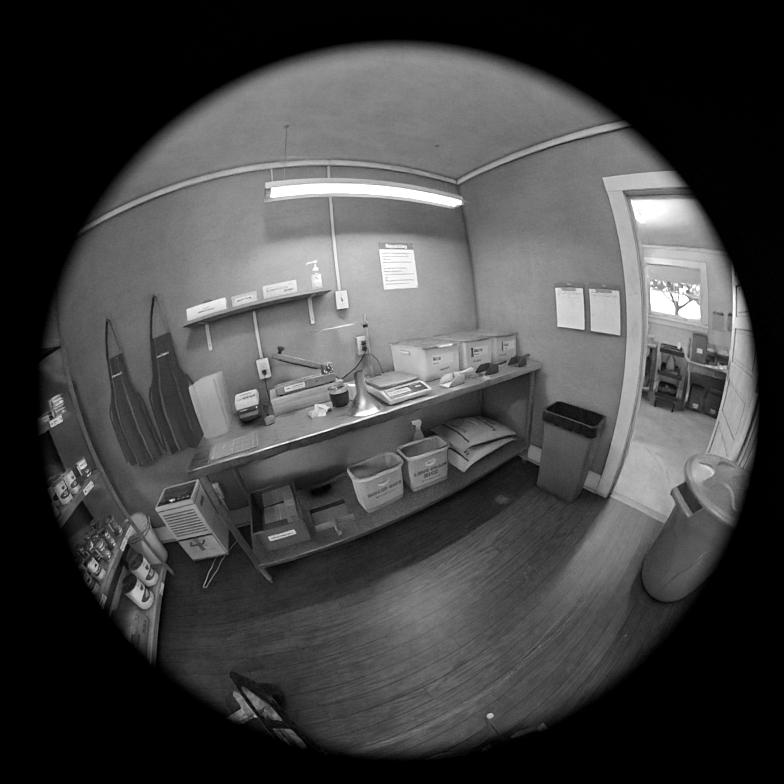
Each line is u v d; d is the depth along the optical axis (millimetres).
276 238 1226
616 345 1092
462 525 1460
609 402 1226
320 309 1504
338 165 1198
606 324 1105
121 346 849
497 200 1436
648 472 1316
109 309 723
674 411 1980
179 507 1010
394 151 1153
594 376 1296
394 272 1666
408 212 1572
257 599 943
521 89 384
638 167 424
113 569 411
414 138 991
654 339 2308
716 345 1375
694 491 399
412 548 1341
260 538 1068
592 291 1117
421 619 875
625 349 1040
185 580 916
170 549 1129
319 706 400
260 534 1064
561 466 1412
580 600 711
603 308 1089
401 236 1609
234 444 943
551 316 1477
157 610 546
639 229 1625
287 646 692
